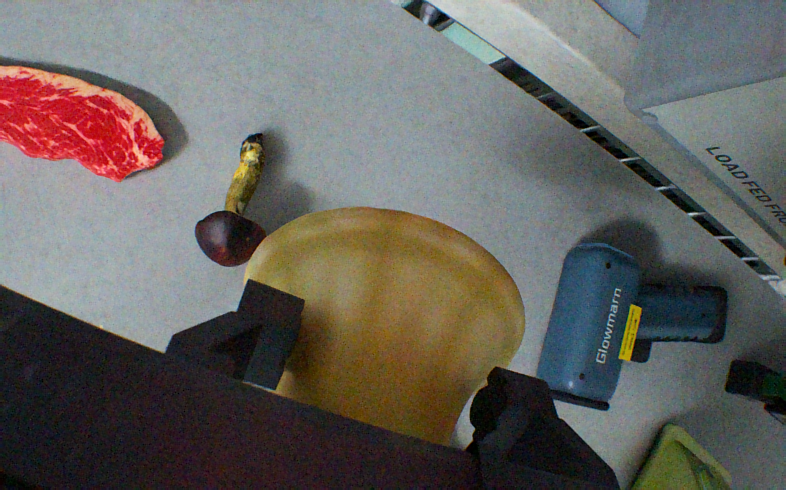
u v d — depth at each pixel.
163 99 0.322
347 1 0.366
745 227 0.384
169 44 0.323
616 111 0.330
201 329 0.130
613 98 0.319
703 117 0.217
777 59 0.173
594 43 0.302
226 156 0.336
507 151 0.410
